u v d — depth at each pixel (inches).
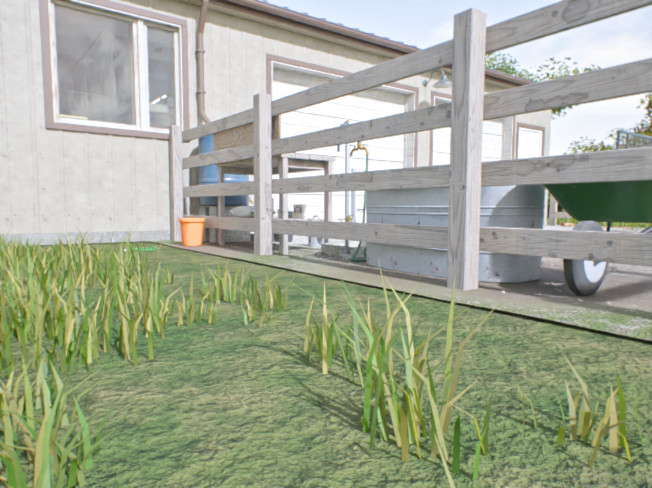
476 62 88.00
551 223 415.79
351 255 146.18
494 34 87.98
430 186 101.20
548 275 110.79
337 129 125.46
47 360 45.64
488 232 90.45
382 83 111.55
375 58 287.92
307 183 137.40
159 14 210.12
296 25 245.13
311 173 274.67
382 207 120.00
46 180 188.70
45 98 186.44
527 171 83.80
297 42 254.18
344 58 273.39
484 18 88.57
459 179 89.98
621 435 32.72
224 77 230.56
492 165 89.23
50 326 57.34
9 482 25.88
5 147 180.04
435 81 321.29
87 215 197.96
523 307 74.80
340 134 124.54
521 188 97.35
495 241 89.34
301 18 241.55
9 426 27.92
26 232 185.76
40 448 26.48
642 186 79.83
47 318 56.94
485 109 89.99
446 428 34.38
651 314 70.66
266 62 243.47
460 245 90.38
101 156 199.96
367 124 116.12
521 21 83.77
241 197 210.39
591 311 72.11
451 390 34.83
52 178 189.87
